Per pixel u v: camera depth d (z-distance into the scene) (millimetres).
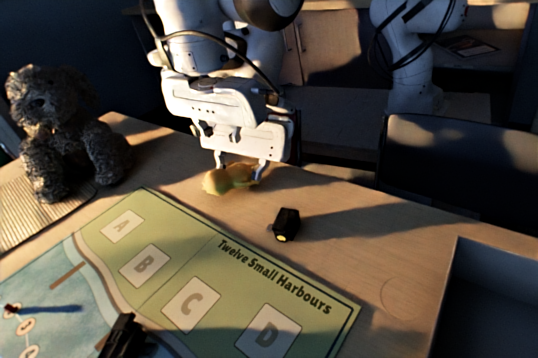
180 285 489
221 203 634
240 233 561
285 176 672
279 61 652
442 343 368
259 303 445
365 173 1386
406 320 397
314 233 534
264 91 489
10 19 1891
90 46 2264
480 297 404
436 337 374
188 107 563
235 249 530
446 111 1020
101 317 466
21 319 484
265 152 618
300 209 585
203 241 556
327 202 589
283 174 679
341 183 626
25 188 791
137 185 731
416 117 728
